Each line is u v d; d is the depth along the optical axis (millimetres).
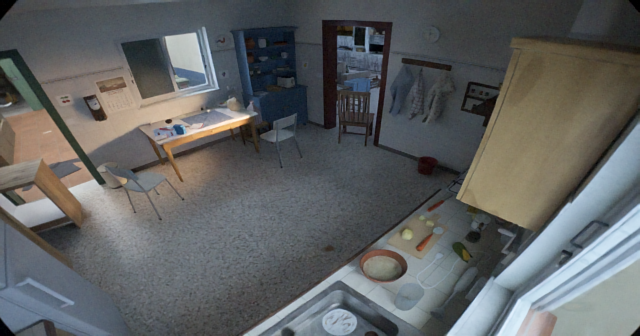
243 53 3615
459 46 2622
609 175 582
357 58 8657
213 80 3856
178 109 3639
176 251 2448
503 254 1416
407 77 3159
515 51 643
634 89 511
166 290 2068
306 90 4586
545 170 754
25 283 985
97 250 2402
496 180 889
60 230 2614
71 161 3934
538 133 716
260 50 3962
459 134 3200
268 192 3259
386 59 3278
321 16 3522
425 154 3704
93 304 1523
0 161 3634
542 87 645
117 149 3319
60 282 1346
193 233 2662
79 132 2892
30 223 2374
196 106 3801
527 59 633
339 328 1222
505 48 2338
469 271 1280
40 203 2657
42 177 2341
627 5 901
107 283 2084
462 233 1575
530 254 855
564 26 1922
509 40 2272
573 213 690
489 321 884
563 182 731
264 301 2023
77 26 2359
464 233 1574
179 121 3472
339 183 3411
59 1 1669
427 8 2589
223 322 1848
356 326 1236
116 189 3293
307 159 3915
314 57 4046
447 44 2692
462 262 1386
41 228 2413
